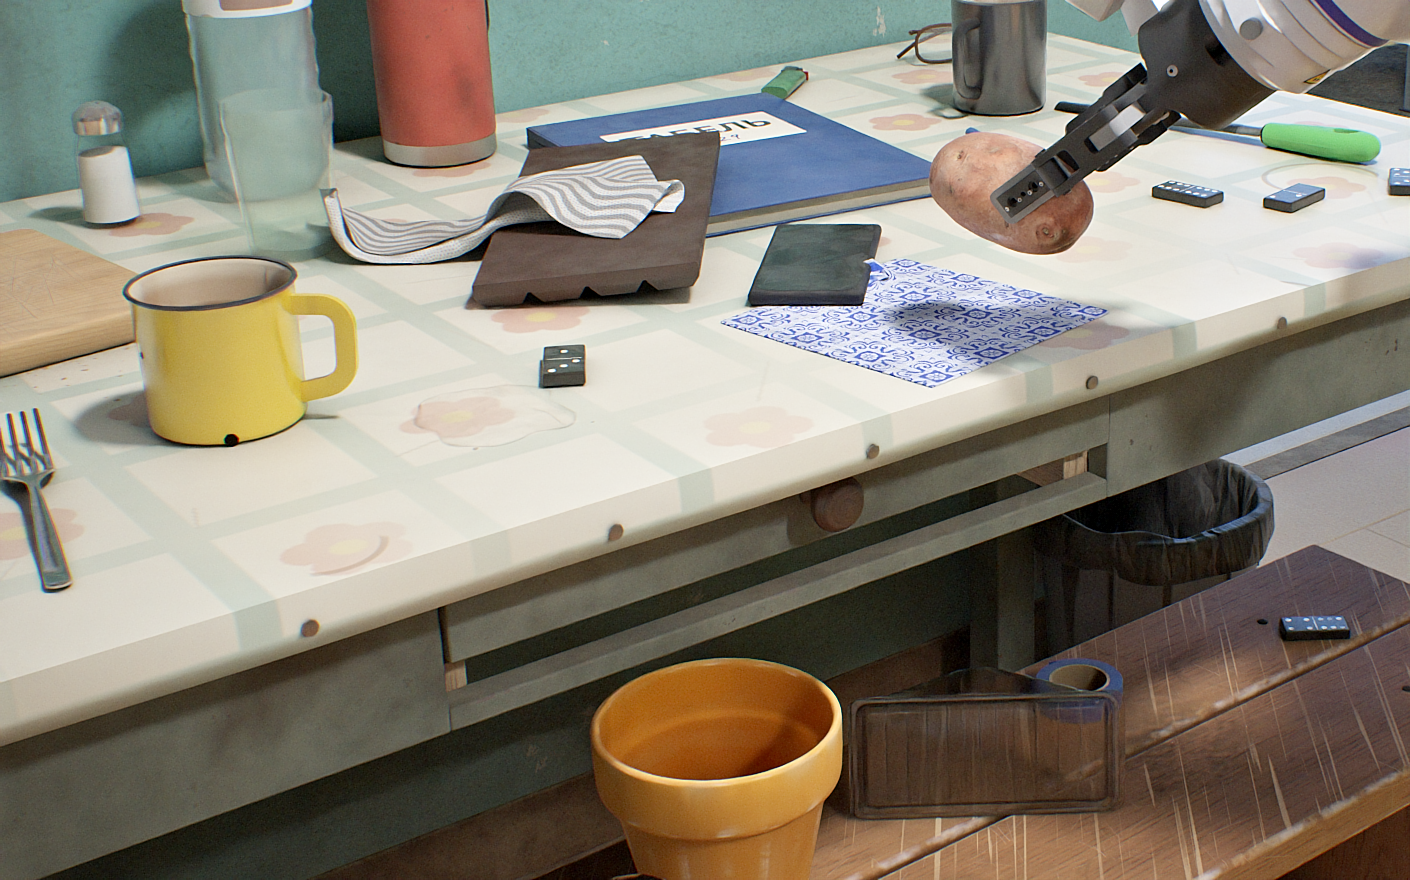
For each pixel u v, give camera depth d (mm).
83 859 1028
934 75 1941
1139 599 2157
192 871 1851
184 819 1055
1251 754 1434
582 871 1315
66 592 990
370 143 1738
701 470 1114
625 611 2067
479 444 1150
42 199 1595
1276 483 2923
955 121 1786
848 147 1647
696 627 1224
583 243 1397
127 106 1640
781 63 2007
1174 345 1312
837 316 1332
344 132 1755
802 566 2194
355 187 1618
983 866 1315
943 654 2347
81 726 1009
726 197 1523
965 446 1314
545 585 1148
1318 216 1524
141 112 1648
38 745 998
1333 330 1511
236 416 1144
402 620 1102
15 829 1002
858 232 1463
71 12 1596
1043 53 1801
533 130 1706
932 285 1385
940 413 1207
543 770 2057
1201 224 1508
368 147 1726
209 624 964
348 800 1930
